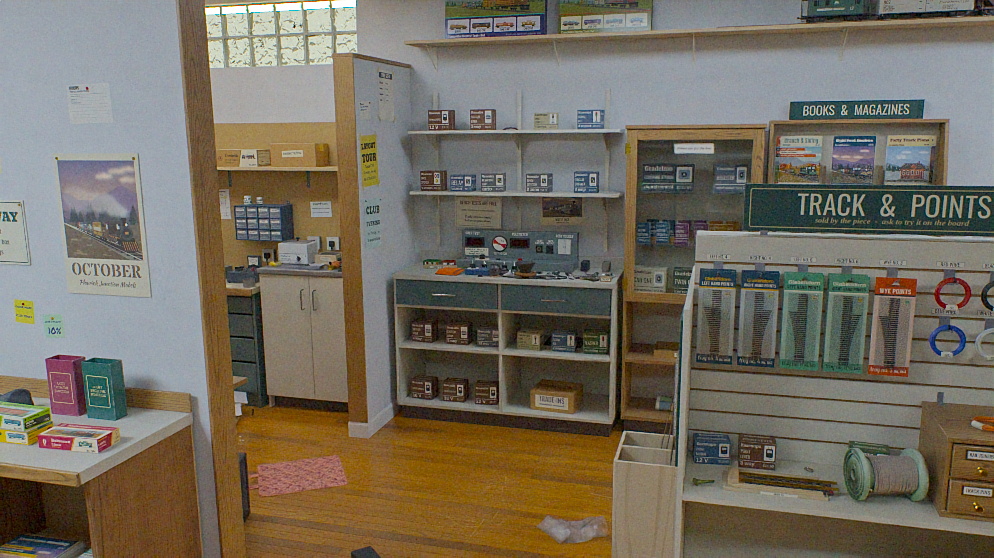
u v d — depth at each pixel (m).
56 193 2.352
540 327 4.916
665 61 4.449
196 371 2.333
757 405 2.738
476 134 4.826
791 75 4.286
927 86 4.119
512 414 4.590
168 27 2.147
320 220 5.192
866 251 2.551
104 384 2.264
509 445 4.379
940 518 2.330
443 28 4.760
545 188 4.582
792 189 2.643
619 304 4.520
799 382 2.685
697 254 2.698
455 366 5.124
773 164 4.341
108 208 2.307
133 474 2.122
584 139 4.653
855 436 2.667
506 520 3.535
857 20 4.029
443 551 3.278
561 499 3.732
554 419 4.556
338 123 4.186
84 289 2.385
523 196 4.818
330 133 5.058
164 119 2.203
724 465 2.709
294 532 3.443
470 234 4.862
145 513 2.174
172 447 2.271
